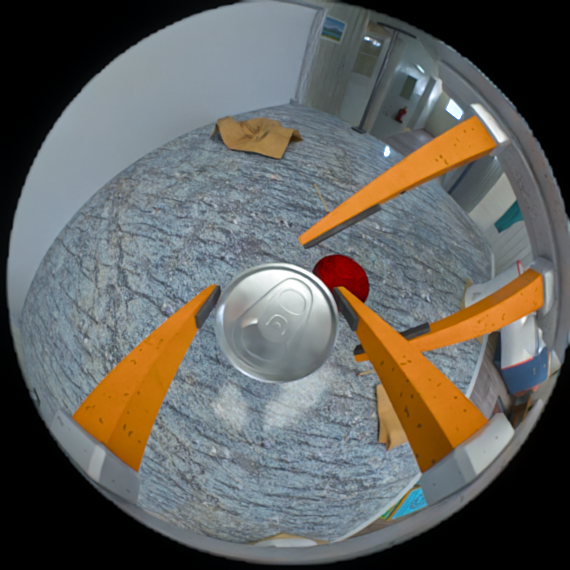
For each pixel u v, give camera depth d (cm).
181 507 14.4
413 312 39.8
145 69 18.3
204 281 36.2
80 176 30.8
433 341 5.9
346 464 25.4
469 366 36.0
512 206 46.3
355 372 33.3
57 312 25.0
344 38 50.7
